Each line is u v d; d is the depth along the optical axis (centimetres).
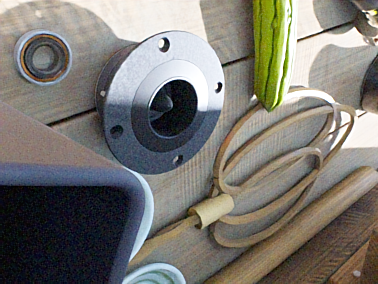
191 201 35.2
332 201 51.1
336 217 55.7
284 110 39.6
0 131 8.3
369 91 48.4
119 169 7.9
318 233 53.1
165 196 32.6
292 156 40.7
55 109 23.1
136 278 32.7
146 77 21.6
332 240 51.8
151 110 25.7
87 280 9.6
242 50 32.0
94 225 9.5
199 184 35.0
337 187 53.7
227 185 35.7
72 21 21.8
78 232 10.0
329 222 50.6
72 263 10.1
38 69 21.0
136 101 21.7
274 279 46.7
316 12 36.8
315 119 44.6
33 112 22.3
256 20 29.2
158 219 33.1
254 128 37.4
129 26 24.3
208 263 41.0
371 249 35.0
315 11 36.6
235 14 29.9
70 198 10.3
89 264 9.6
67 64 22.1
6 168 6.3
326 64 41.6
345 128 50.7
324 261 48.7
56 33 21.5
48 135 9.1
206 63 24.3
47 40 20.6
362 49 45.7
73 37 22.2
